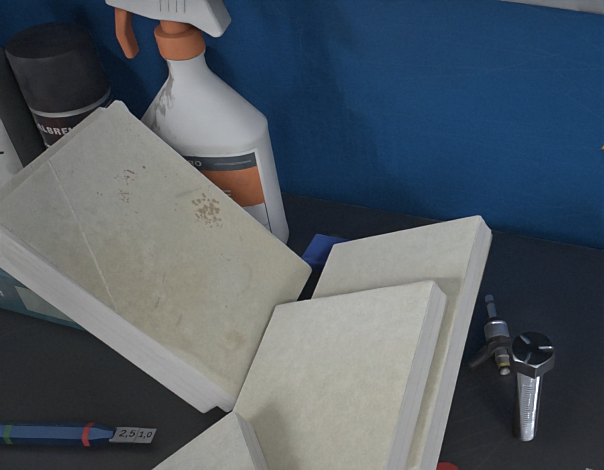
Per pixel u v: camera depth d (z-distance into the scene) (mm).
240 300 595
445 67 670
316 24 671
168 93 602
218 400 553
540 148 704
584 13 610
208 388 547
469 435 576
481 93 680
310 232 739
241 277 606
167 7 557
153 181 584
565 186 726
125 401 586
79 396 588
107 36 731
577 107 667
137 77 756
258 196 661
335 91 714
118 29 576
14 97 680
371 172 768
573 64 641
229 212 628
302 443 493
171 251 567
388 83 695
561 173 717
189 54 581
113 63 751
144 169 583
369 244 644
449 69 671
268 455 499
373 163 760
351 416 489
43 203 506
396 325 527
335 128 742
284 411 519
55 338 629
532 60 647
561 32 625
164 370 544
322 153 767
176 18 563
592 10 423
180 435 566
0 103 665
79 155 546
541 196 740
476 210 770
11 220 482
